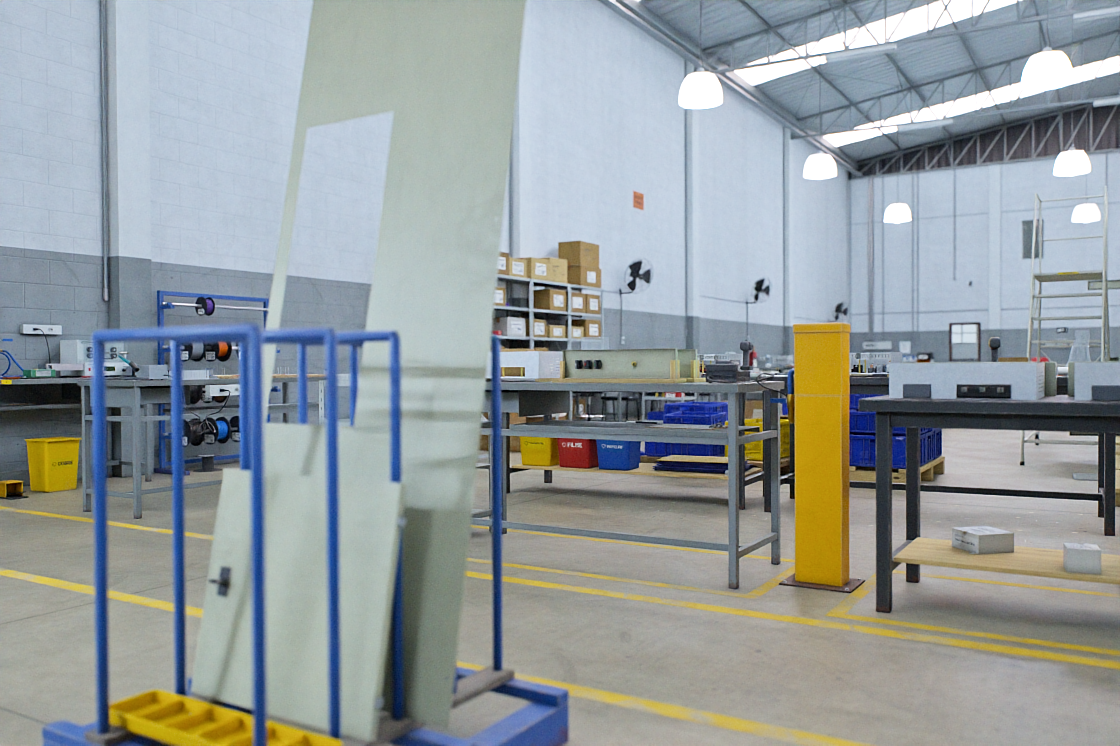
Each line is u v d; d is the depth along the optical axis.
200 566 4.315
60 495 6.729
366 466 2.246
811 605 3.559
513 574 4.113
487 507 6.048
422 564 2.107
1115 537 4.896
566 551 4.612
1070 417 3.130
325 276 9.964
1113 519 4.930
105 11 7.809
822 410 3.847
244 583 2.188
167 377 5.965
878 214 27.953
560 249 13.623
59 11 7.478
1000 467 8.168
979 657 2.921
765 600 3.638
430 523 2.115
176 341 2.119
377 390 2.271
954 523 5.348
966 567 3.363
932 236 27.165
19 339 7.215
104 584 1.972
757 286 20.697
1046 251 25.627
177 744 1.901
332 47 2.582
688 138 18.020
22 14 7.228
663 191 17.199
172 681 2.742
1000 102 24.203
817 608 3.515
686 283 18.036
